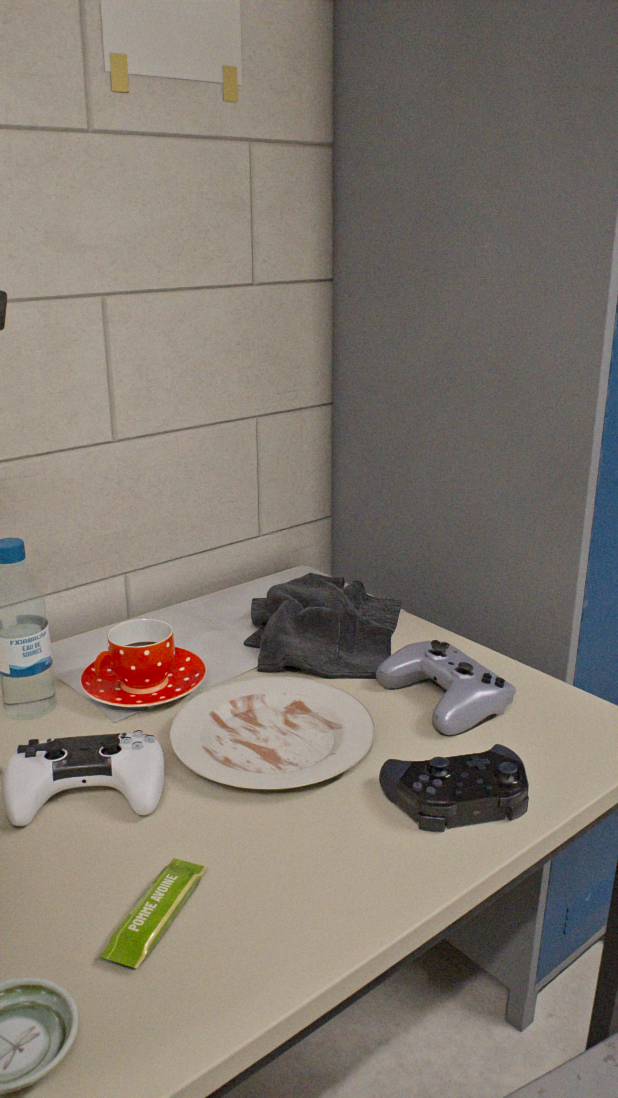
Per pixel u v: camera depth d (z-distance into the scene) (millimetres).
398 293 1297
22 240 1073
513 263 1131
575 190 1039
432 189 1203
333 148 1336
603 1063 930
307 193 1326
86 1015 652
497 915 1452
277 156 1274
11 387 1116
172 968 695
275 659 1153
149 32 1100
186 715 1016
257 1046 640
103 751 900
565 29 998
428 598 1402
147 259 1188
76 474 1208
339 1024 1500
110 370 1200
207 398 1313
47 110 1048
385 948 716
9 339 1097
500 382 1193
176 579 1368
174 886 757
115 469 1246
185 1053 622
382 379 1366
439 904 760
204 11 1139
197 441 1322
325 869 802
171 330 1242
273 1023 647
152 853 822
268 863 810
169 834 848
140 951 696
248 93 1215
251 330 1330
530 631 1255
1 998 648
